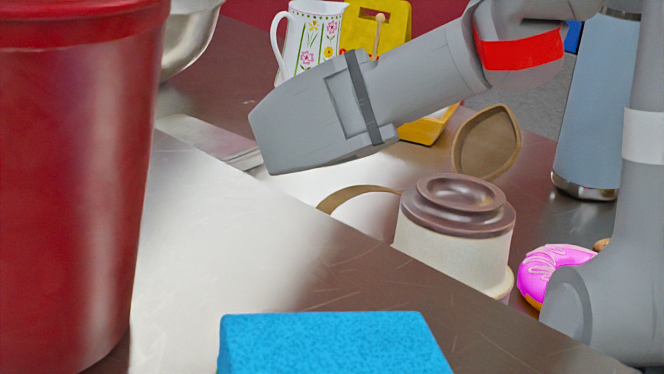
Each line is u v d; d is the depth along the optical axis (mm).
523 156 1219
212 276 569
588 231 1045
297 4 1331
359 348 453
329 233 636
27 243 423
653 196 641
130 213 464
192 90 1294
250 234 621
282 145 915
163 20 438
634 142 643
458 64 850
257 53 1473
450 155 1194
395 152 1182
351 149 886
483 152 1110
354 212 1019
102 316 471
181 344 504
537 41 815
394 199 1060
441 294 582
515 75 845
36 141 404
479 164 1106
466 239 723
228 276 571
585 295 641
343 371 435
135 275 507
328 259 604
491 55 828
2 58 383
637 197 646
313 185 1068
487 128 1117
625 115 651
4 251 420
